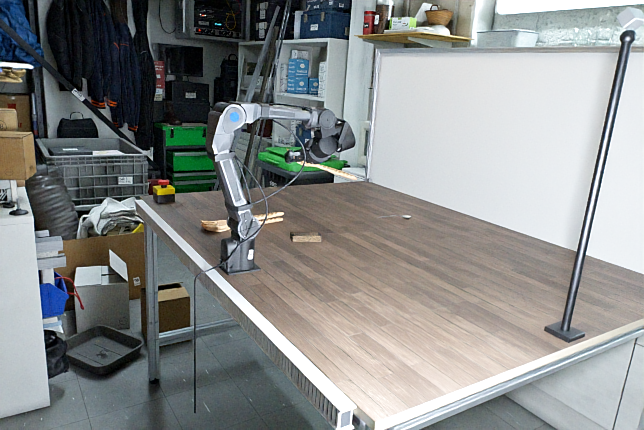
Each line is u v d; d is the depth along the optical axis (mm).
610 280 1440
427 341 1032
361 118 3314
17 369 1923
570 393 1986
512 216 1885
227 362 2416
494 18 2803
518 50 1784
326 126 1348
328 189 2359
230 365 2393
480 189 2001
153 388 2185
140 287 2997
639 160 1492
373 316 1125
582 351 1126
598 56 1566
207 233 1615
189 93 4887
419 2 3067
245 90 4799
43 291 1936
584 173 1637
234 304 1166
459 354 991
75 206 3094
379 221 1883
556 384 2034
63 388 2146
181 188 4699
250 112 1210
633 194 1515
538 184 1781
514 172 1861
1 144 1883
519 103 1817
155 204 1911
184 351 2485
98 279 2598
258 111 1241
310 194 2237
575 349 1065
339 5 3434
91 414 1999
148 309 2111
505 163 1891
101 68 3930
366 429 825
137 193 3340
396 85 2365
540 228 1790
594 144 1601
